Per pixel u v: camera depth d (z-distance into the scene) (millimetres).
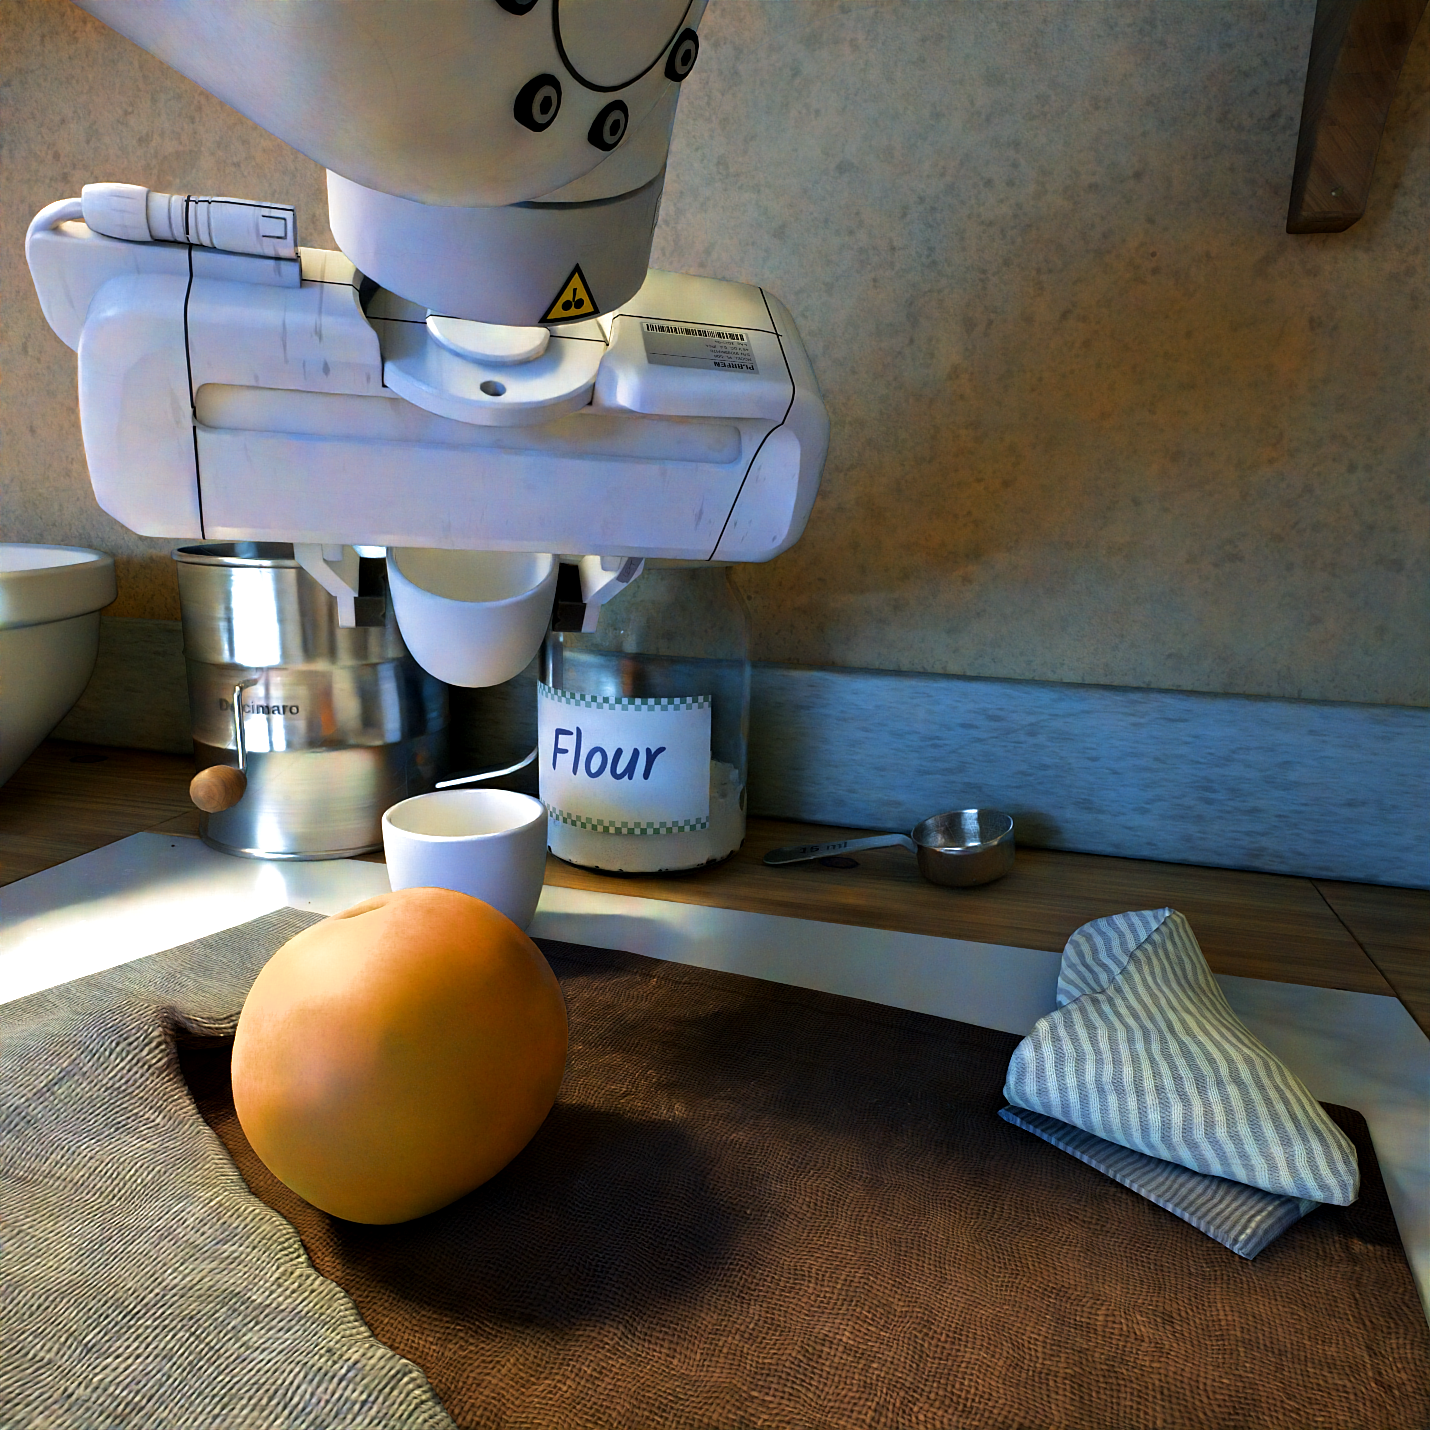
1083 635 460
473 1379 185
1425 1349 197
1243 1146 232
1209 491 434
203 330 240
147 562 584
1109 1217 230
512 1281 208
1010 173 429
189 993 301
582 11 111
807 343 464
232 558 404
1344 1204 225
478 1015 208
